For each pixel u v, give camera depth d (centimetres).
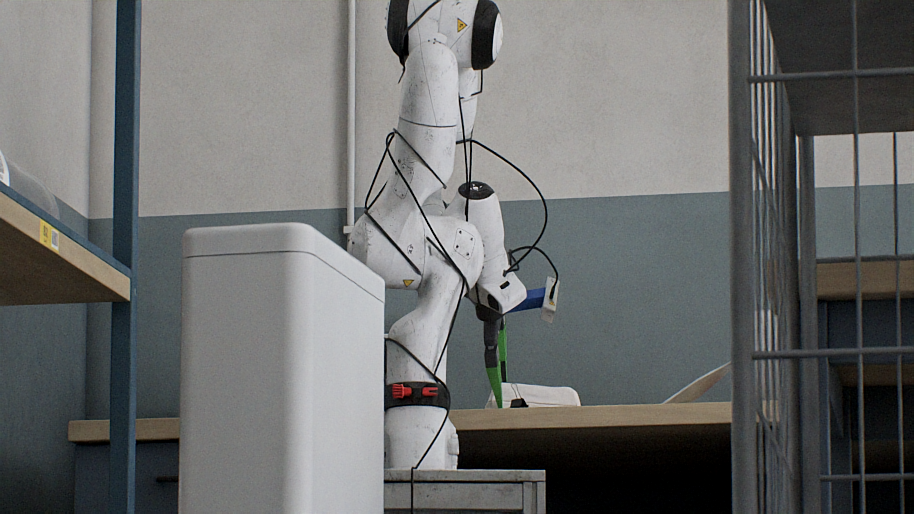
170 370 627.2
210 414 326.8
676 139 611.4
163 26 638.0
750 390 254.2
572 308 611.1
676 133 611.5
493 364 541.2
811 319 327.0
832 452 400.2
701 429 533.5
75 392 623.6
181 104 634.7
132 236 465.6
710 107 610.8
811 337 326.7
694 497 599.2
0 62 579.7
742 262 255.4
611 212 612.1
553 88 618.2
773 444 295.1
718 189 608.1
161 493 548.1
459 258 509.4
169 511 547.3
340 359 338.1
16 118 588.8
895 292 333.8
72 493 619.9
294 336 325.6
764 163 290.2
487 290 537.3
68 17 624.9
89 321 632.5
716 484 598.7
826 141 604.9
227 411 326.3
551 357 610.6
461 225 511.9
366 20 628.7
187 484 326.5
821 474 335.4
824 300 338.1
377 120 625.2
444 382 507.9
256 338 326.5
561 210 614.4
